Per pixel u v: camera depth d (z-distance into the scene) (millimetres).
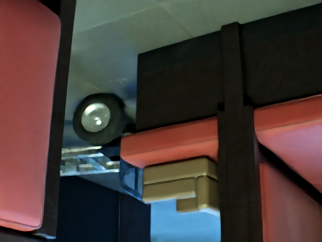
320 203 2485
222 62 1845
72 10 937
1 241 695
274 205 1630
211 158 1872
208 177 1801
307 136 1648
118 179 3880
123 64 2160
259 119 1673
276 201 1651
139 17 1825
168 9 1774
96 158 2590
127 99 2497
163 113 1907
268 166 1671
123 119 2387
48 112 795
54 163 817
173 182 1854
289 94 1661
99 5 1752
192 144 1786
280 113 1640
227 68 1788
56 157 824
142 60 2049
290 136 1655
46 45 813
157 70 1992
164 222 5524
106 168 2698
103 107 2401
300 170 2024
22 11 772
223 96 1794
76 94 2445
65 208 3613
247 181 1606
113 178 3852
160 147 1846
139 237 4352
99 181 3940
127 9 1775
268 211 1592
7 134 698
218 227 5811
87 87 2372
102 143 2363
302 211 1922
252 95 1734
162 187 1873
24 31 766
